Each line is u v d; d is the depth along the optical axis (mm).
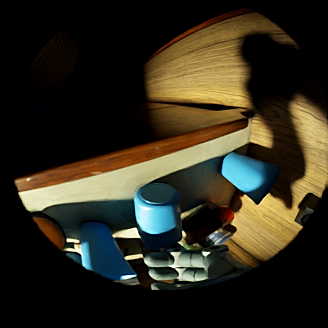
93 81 714
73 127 271
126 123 224
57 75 326
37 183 56
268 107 185
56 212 97
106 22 526
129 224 165
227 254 60
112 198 136
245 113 199
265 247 188
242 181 163
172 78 452
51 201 92
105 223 142
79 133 221
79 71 507
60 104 560
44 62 190
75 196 110
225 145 203
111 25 563
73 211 112
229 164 193
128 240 181
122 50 716
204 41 251
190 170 181
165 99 554
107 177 125
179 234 137
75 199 110
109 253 84
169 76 466
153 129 130
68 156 83
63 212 104
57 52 223
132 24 634
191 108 321
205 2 528
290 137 156
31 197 72
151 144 100
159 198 123
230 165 190
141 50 781
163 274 68
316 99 87
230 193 298
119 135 122
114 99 840
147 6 575
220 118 155
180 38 312
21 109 425
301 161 136
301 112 123
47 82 290
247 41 156
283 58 112
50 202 91
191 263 70
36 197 78
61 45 228
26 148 153
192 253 82
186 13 749
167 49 410
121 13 530
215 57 250
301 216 93
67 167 71
